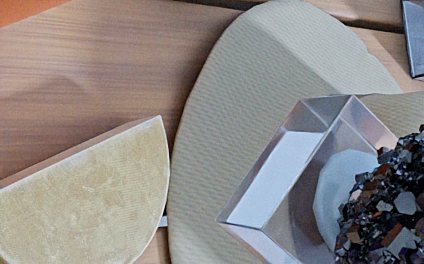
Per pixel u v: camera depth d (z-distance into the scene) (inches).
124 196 18.37
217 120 22.06
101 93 20.03
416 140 5.55
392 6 30.99
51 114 18.84
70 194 17.34
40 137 18.51
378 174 5.42
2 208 16.18
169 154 21.26
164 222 61.26
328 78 26.07
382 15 30.34
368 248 5.23
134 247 18.38
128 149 18.69
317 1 27.47
